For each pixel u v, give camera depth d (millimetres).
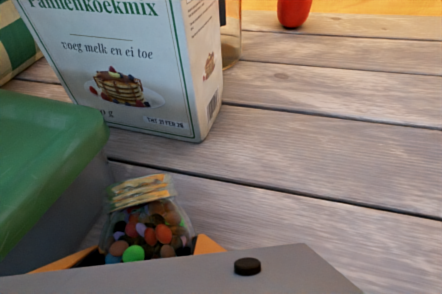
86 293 51
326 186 197
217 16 209
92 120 154
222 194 197
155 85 198
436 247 161
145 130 244
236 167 215
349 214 180
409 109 256
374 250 162
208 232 176
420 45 351
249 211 186
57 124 159
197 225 180
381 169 206
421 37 366
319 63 330
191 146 235
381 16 428
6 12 306
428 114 249
